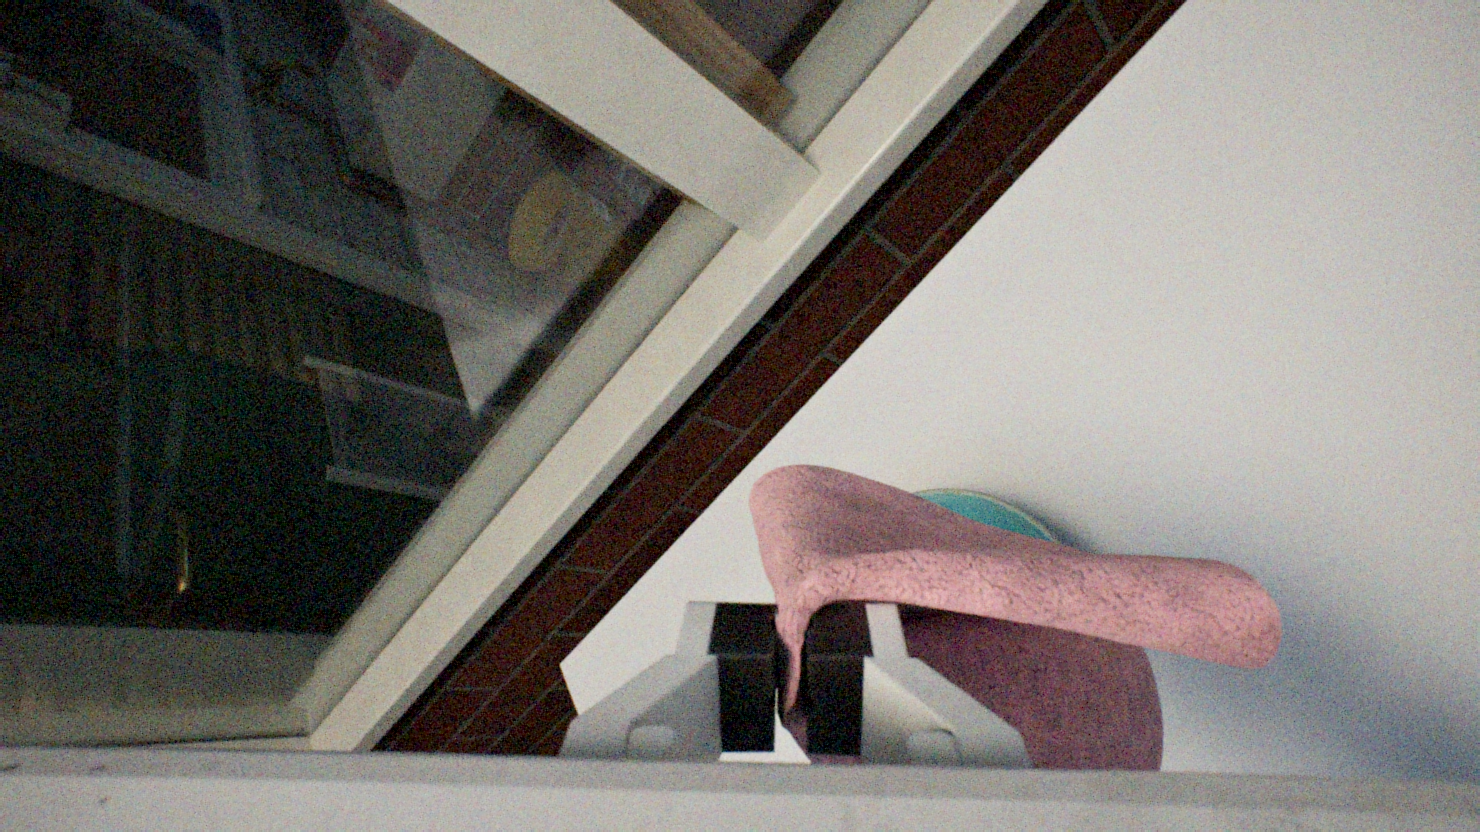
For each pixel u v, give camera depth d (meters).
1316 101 0.454
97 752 0.090
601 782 0.083
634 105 0.526
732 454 0.833
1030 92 0.646
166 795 0.083
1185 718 0.430
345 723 0.920
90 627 0.857
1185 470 0.455
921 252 0.731
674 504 0.853
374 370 1.596
